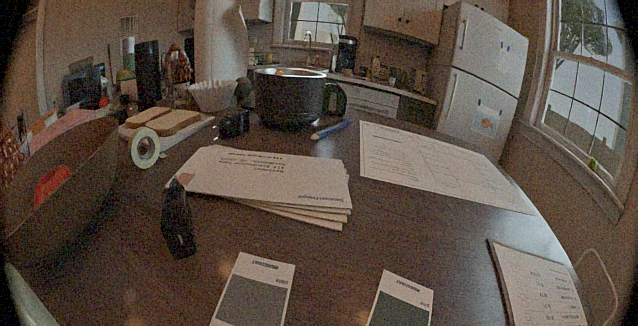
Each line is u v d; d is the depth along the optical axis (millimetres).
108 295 82
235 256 155
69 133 132
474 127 1324
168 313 98
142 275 112
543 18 665
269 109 373
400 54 1892
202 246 155
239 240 169
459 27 1060
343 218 207
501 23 904
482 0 1130
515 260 161
